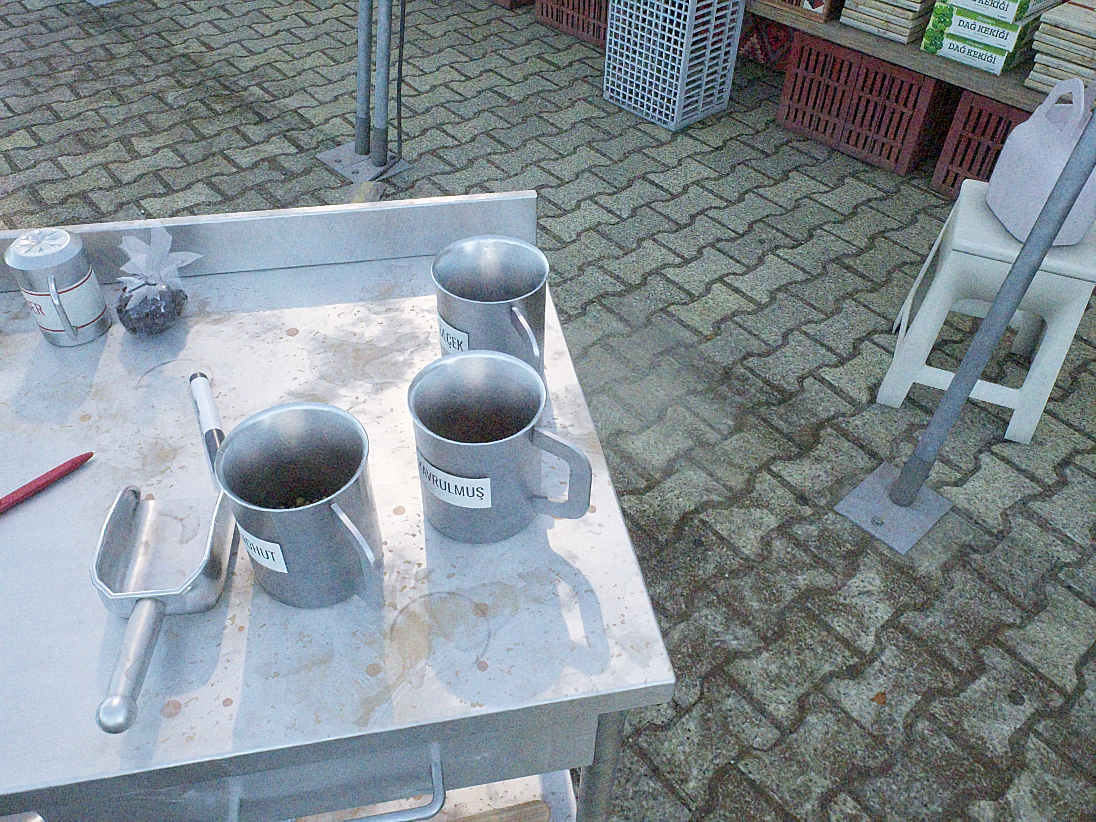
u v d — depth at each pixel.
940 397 2.152
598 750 0.780
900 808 1.433
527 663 0.659
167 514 0.748
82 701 0.629
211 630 0.673
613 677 0.653
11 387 0.862
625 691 0.648
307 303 0.970
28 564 0.713
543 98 3.309
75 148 2.944
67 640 0.664
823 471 1.966
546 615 0.690
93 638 0.666
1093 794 1.456
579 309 2.374
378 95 2.751
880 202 2.815
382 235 1.011
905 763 1.487
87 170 2.846
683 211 2.747
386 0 2.584
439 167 2.912
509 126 3.138
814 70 3.179
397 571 0.716
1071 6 2.473
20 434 0.817
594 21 3.614
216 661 0.654
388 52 2.680
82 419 0.833
